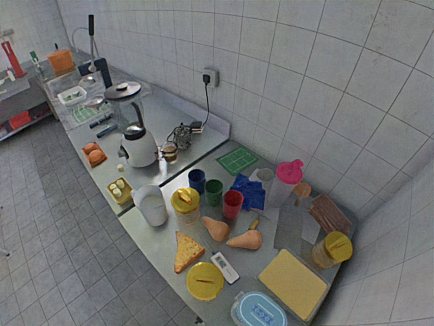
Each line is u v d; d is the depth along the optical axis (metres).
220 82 0.895
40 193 1.735
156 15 0.913
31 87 2.488
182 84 1.112
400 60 0.374
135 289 1.240
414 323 0.191
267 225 0.703
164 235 0.659
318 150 0.724
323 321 0.452
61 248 1.376
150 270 1.349
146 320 1.103
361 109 0.524
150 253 0.610
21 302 1.019
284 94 0.699
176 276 0.565
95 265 1.324
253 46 0.668
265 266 0.597
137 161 0.833
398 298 0.262
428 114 0.384
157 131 1.068
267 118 0.823
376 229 0.550
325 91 0.580
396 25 0.336
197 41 0.839
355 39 0.428
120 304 1.154
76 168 2.011
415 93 0.386
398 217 0.453
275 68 0.662
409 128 0.441
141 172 0.855
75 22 1.906
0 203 1.585
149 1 0.881
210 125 1.098
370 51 0.418
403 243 0.358
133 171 0.857
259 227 0.697
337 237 0.557
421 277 0.241
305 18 0.487
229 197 0.717
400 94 0.417
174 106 1.262
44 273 1.209
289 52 0.590
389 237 0.438
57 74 1.843
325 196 0.732
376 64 0.425
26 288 1.098
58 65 1.830
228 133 1.025
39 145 2.273
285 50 0.595
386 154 0.531
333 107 0.590
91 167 0.861
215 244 0.647
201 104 1.093
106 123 1.118
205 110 1.072
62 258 1.320
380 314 0.276
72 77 1.868
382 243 0.456
